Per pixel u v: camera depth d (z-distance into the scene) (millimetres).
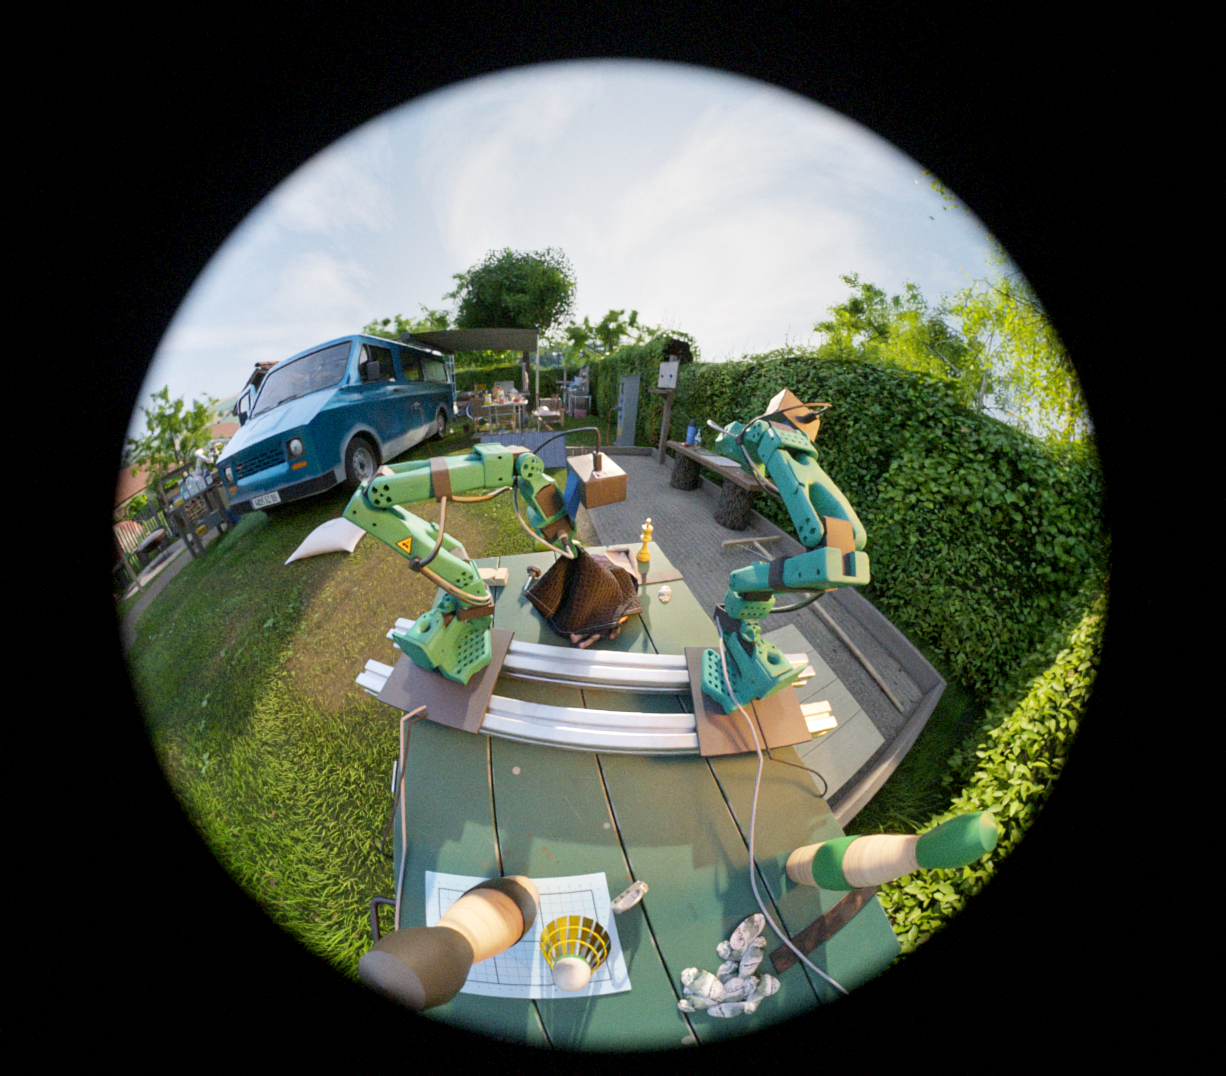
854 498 1384
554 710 262
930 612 902
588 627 393
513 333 3182
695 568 1505
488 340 3752
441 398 4368
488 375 8767
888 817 354
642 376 4289
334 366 2375
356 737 540
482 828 169
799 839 152
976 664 611
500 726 238
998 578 498
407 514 219
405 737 230
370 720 620
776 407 260
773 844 155
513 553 1522
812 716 253
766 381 1872
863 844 79
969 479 605
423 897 90
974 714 493
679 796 215
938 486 784
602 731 252
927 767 429
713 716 256
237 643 585
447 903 92
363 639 884
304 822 236
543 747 257
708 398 2762
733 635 285
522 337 3633
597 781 229
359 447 2053
